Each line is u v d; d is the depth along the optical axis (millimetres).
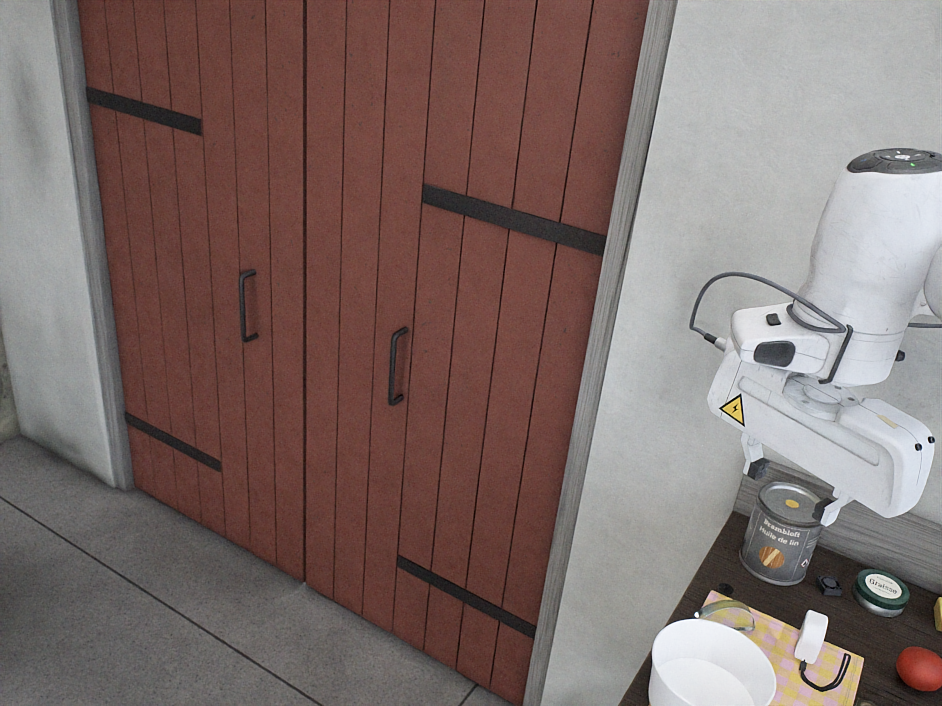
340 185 1874
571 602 1909
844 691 1225
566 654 1978
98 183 2338
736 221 1400
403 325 1926
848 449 715
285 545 2486
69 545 2569
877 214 626
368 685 2224
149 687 2154
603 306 1599
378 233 1867
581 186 1567
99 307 2496
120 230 2356
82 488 2805
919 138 1217
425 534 2144
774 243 1380
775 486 1433
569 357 1718
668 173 1431
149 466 2728
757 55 1291
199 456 2548
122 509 2733
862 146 1260
